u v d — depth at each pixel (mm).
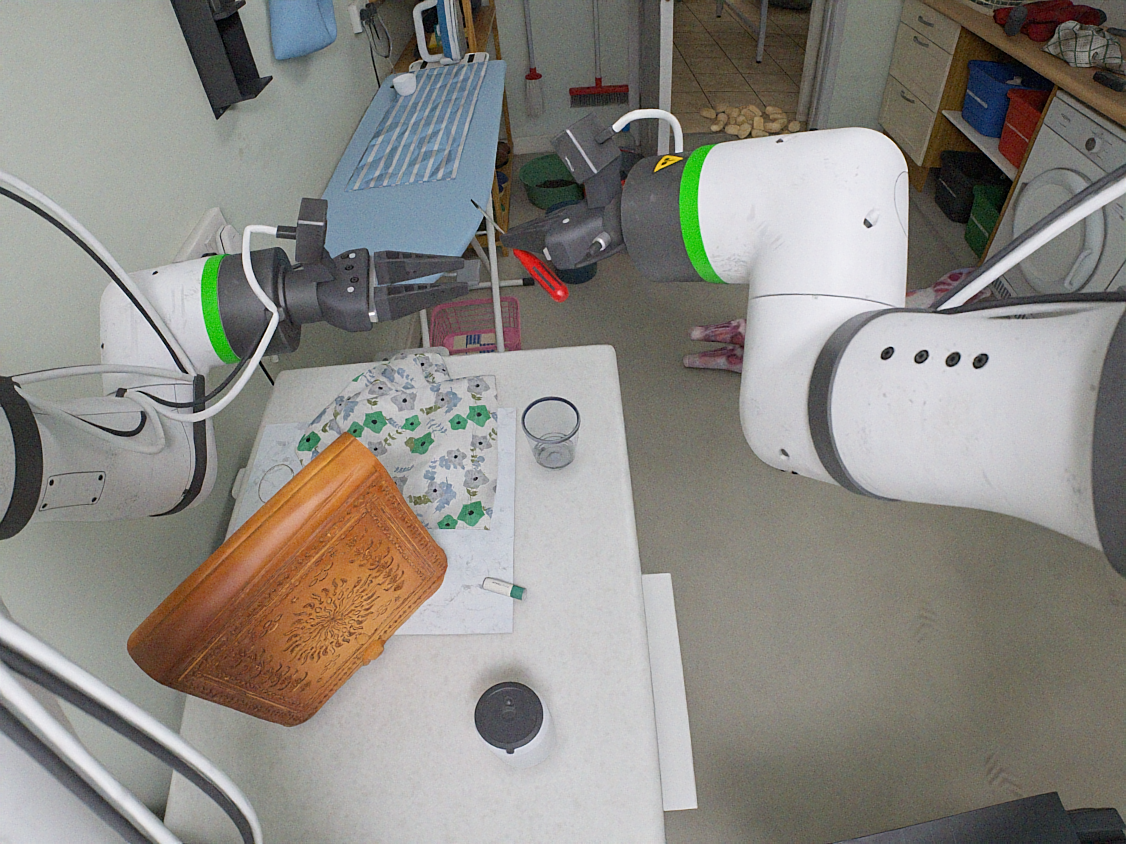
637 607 646
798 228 342
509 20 2495
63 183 556
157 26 695
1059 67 1533
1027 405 188
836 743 1240
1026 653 1291
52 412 323
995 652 1309
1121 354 148
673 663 618
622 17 2492
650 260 437
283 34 1033
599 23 2516
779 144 357
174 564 758
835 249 330
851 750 1224
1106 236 1486
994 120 2036
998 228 2030
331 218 1146
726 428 1837
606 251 450
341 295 511
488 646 629
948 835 421
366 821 517
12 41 475
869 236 326
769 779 1210
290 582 452
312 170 1298
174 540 765
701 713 1325
